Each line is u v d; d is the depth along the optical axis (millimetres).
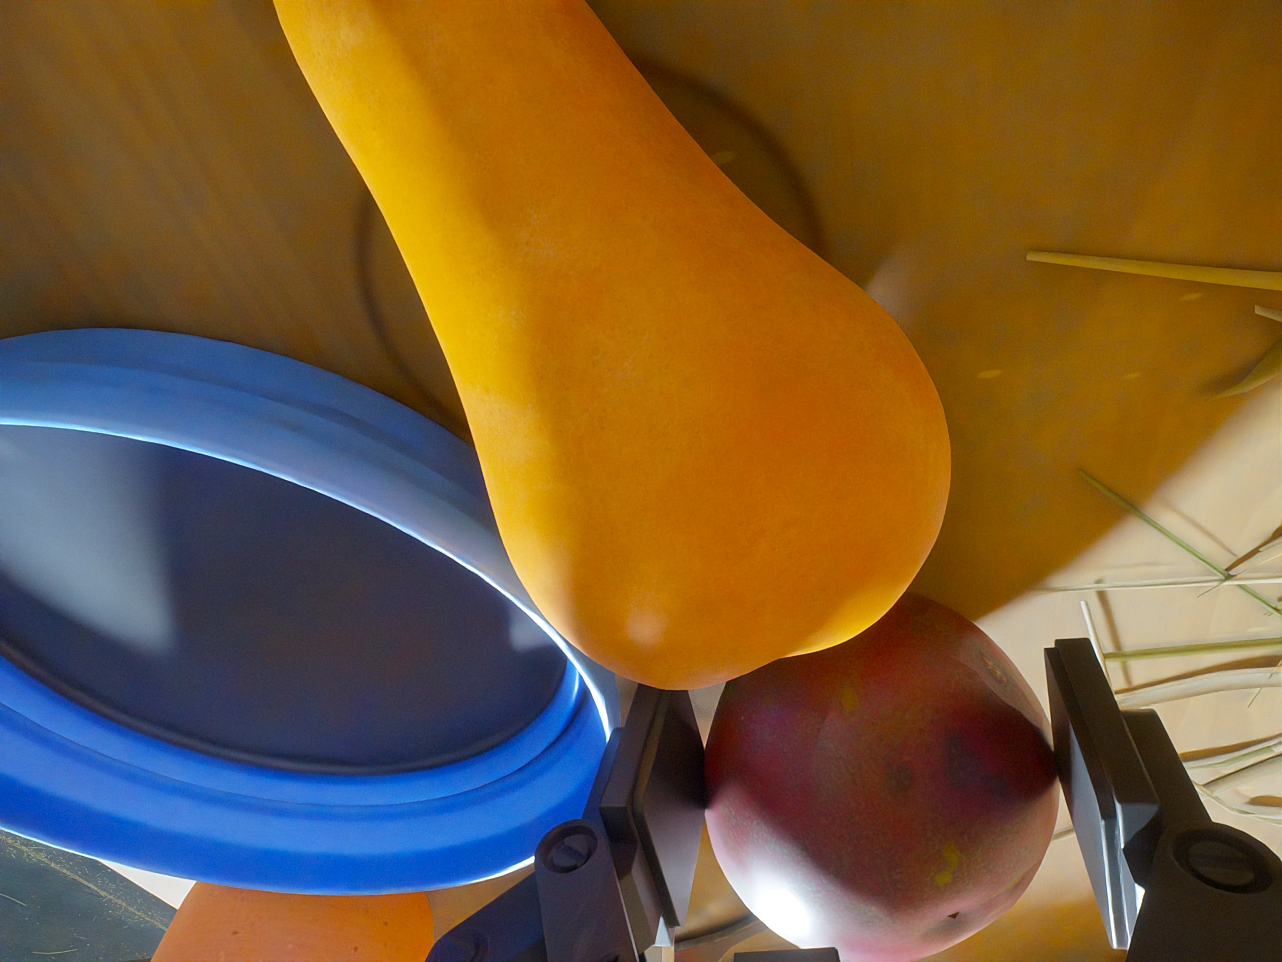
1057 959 341
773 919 161
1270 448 162
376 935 271
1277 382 152
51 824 235
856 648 153
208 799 257
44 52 126
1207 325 145
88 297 155
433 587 197
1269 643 198
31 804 233
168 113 131
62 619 215
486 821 245
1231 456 164
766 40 118
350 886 248
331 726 244
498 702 232
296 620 206
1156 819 116
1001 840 147
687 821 162
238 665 222
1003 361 152
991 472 170
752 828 154
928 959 351
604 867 132
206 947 257
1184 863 111
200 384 138
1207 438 161
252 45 123
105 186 140
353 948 264
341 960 260
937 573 191
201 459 174
